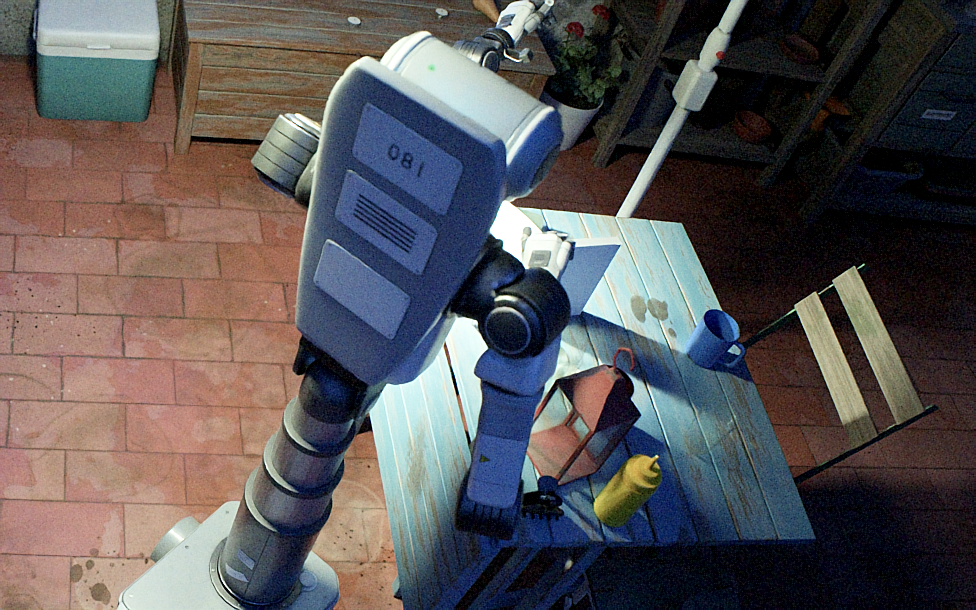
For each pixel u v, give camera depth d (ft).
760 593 7.717
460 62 4.001
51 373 8.876
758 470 5.585
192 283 9.535
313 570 7.015
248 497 6.183
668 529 5.334
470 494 4.818
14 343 9.057
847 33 9.911
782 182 10.965
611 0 10.276
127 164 10.482
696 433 5.736
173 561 7.035
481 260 4.232
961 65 8.645
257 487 6.052
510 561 6.390
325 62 9.618
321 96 9.949
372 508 8.169
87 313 9.283
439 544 5.908
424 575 6.093
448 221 3.948
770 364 9.227
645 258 6.610
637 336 6.179
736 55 9.649
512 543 5.286
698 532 5.326
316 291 4.793
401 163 3.952
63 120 10.868
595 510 5.372
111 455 8.403
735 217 10.511
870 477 8.439
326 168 4.312
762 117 11.291
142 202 10.152
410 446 6.473
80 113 10.796
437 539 5.943
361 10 9.812
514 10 5.918
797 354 9.323
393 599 7.693
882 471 8.483
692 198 10.650
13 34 11.327
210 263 9.696
